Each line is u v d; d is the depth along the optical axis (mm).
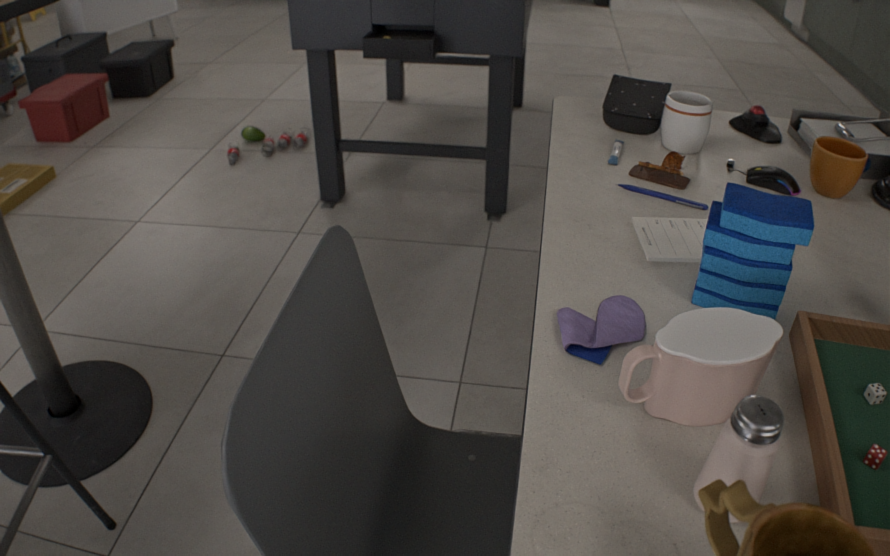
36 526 1306
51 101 2919
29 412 1556
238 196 2560
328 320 736
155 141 3036
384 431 879
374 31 2090
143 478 1440
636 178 1039
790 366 679
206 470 1470
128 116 3333
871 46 3616
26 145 3071
